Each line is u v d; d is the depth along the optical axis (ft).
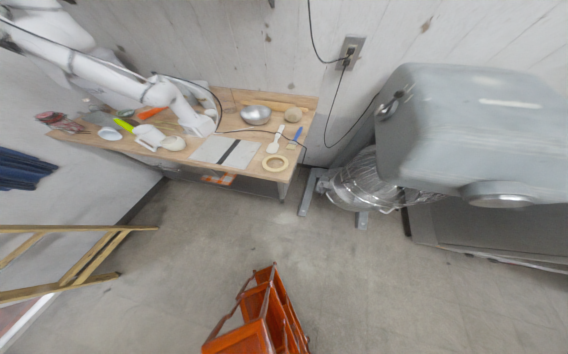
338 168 3.320
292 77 2.225
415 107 1.112
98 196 3.318
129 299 3.161
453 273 3.380
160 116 2.600
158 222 4.140
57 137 2.312
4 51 1.919
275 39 1.817
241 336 1.269
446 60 1.646
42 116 2.037
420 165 0.960
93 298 3.176
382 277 3.348
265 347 1.231
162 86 1.508
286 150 2.072
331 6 1.455
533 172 0.847
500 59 1.543
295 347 1.875
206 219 4.179
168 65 2.509
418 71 1.323
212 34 1.919
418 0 1.306
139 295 3.199
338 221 4.111
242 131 2.331
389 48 1.658
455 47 1.533
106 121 2.506
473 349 2.699
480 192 0.873
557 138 0.801
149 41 2.191
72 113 2.603
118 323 2.944
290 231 3.963
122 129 2.389
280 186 2.601
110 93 2.382
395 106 1.377
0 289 2.472
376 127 1.699
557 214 1.740
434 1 1.292
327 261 3.544
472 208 2.569
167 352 2.712
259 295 2.181
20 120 2.170
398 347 2.722
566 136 0.807
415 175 0.998
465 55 1.574
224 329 2.881
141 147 2.135
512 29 1.342
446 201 3.041
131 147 2.137
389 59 1.753
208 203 4.470
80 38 1.167
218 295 3.187
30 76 2.137
